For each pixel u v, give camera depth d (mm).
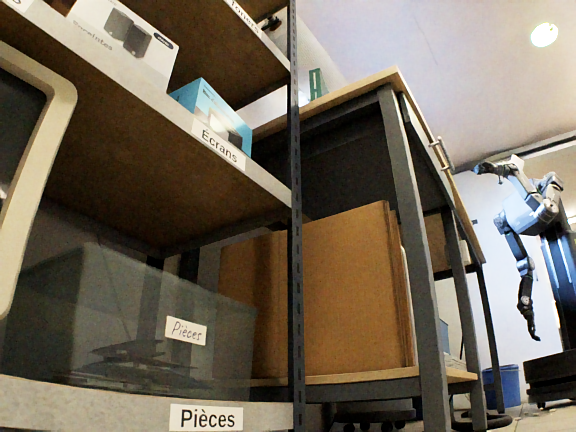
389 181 1126
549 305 2508
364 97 920
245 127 824
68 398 304
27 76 381
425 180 1119
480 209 3124
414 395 593
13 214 334
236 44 906
